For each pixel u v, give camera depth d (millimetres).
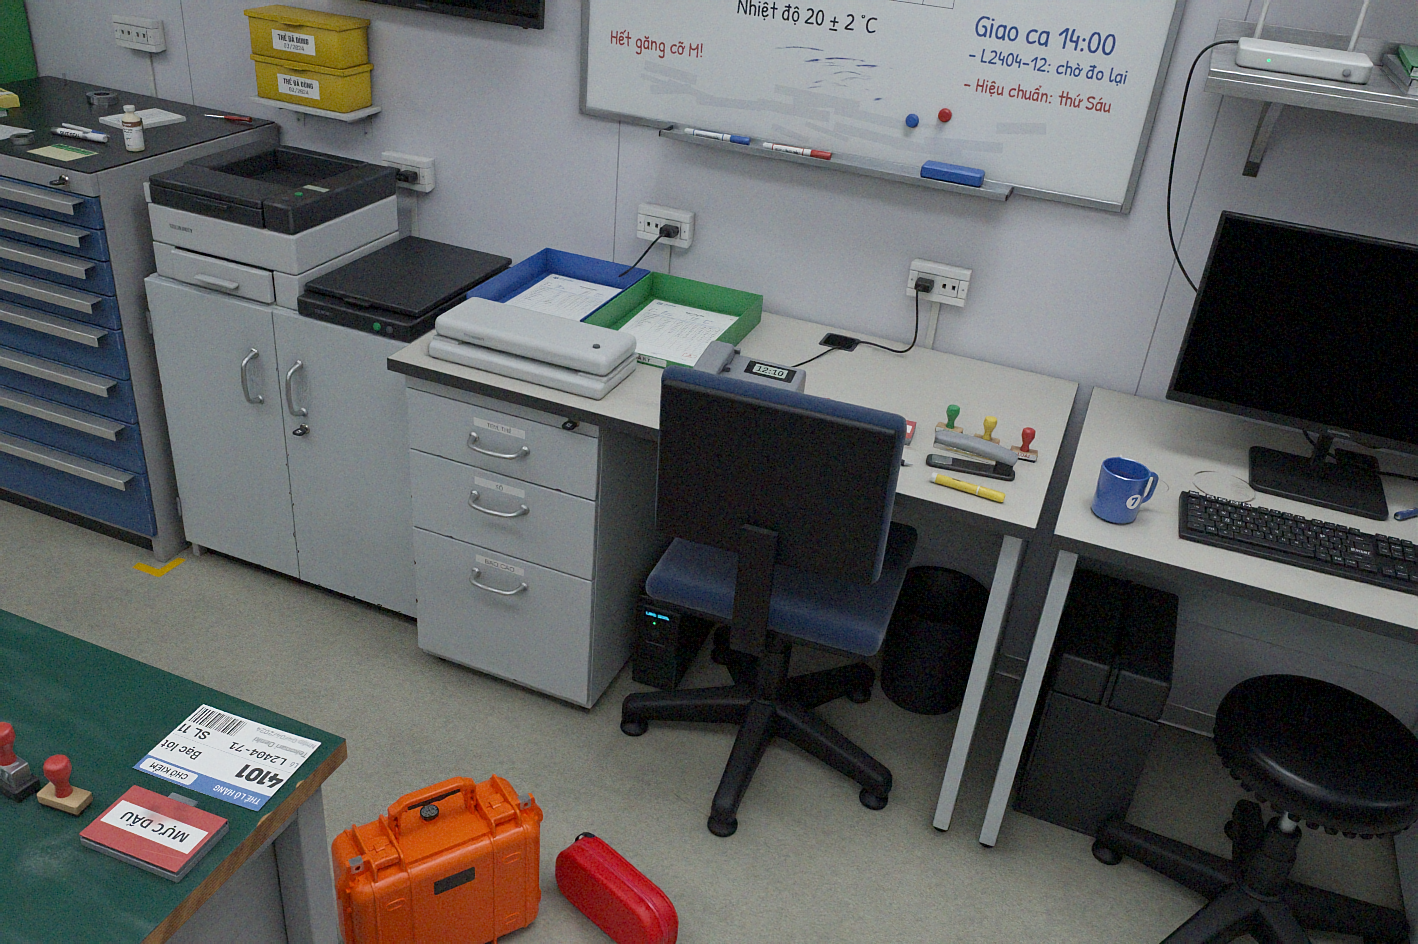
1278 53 1778
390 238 2642
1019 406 2237
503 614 2412
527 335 2146
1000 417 2188
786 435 1832
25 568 2769
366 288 2394
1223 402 2025
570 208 2627
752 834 2241
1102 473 1866
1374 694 2422
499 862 1880
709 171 2465
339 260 2491
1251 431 2227
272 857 1290
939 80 2203
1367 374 1924
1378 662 2343
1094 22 2064
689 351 2319
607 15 2388
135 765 1189
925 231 2350
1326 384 1952
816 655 2735
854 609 2099
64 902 1044
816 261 2464
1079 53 2094
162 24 2818
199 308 2480
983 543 2557
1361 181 2028
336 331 2366
